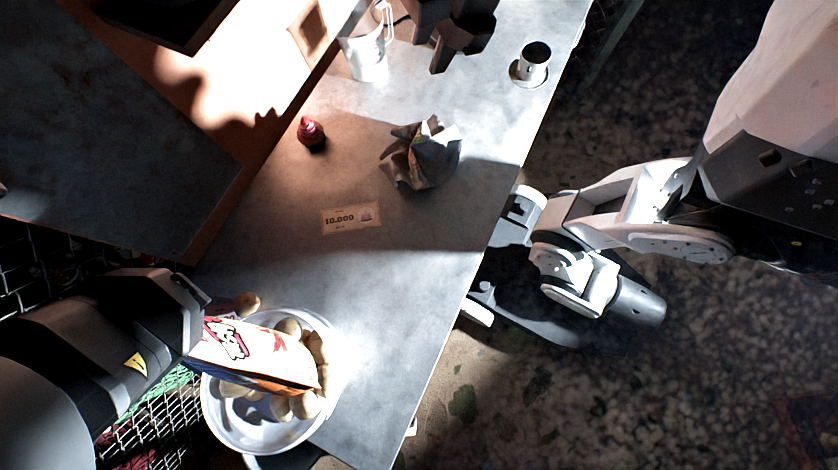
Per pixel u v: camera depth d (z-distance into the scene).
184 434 1.237
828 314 1.357
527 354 1.364
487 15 0.327
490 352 1.373
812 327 1.345
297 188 0.773
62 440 0.095
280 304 0.695
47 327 0.115
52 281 0.894
